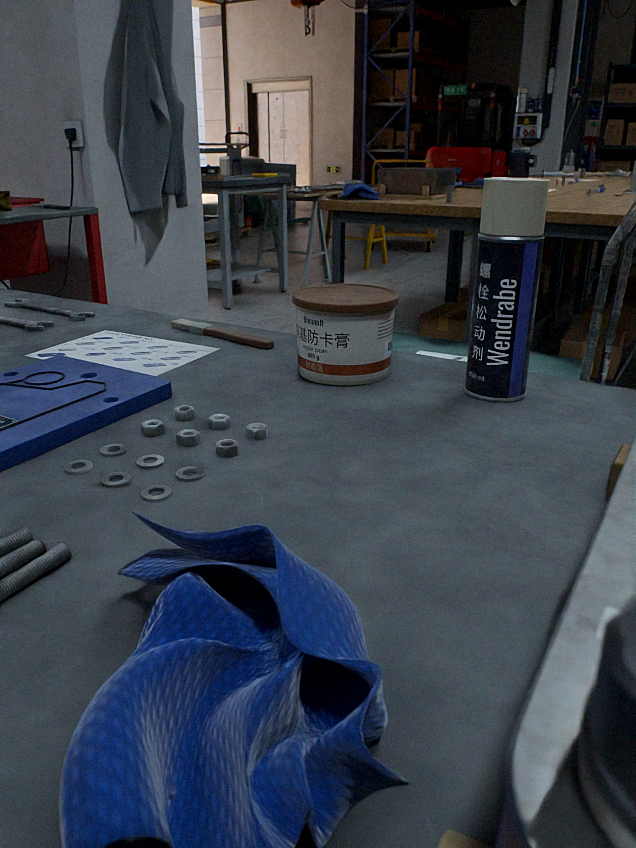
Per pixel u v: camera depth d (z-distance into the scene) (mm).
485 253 675
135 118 2406
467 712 325
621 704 105
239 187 4513
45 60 2251
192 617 335
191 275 2851
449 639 374
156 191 2480
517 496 528
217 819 261
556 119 7786
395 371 819
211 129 15766
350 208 2718
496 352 699
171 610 335
